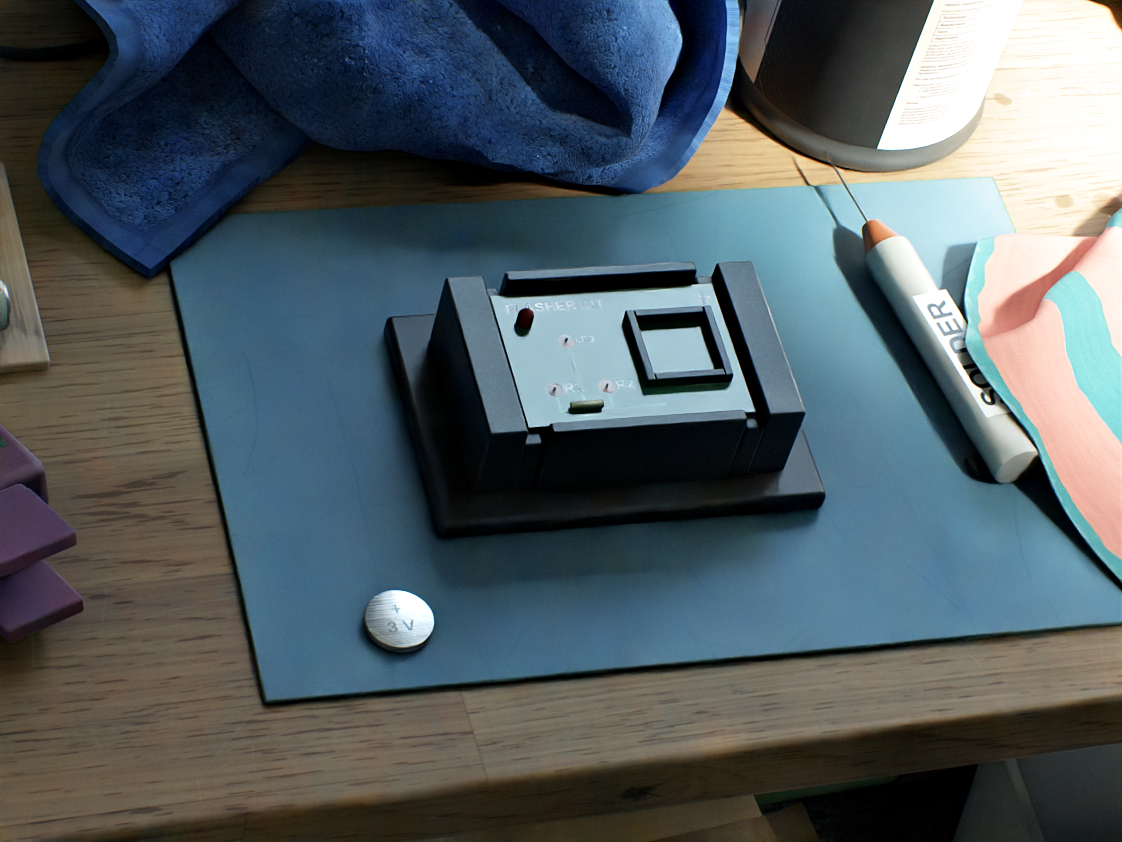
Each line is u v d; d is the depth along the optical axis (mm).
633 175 1065
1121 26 1176
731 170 1094
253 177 1039
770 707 961
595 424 965
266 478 975
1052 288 1059
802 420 986
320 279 1027
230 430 983
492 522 972
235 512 965
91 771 903
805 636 977
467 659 948
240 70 1060
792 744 955
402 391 999
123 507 961
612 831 1742
